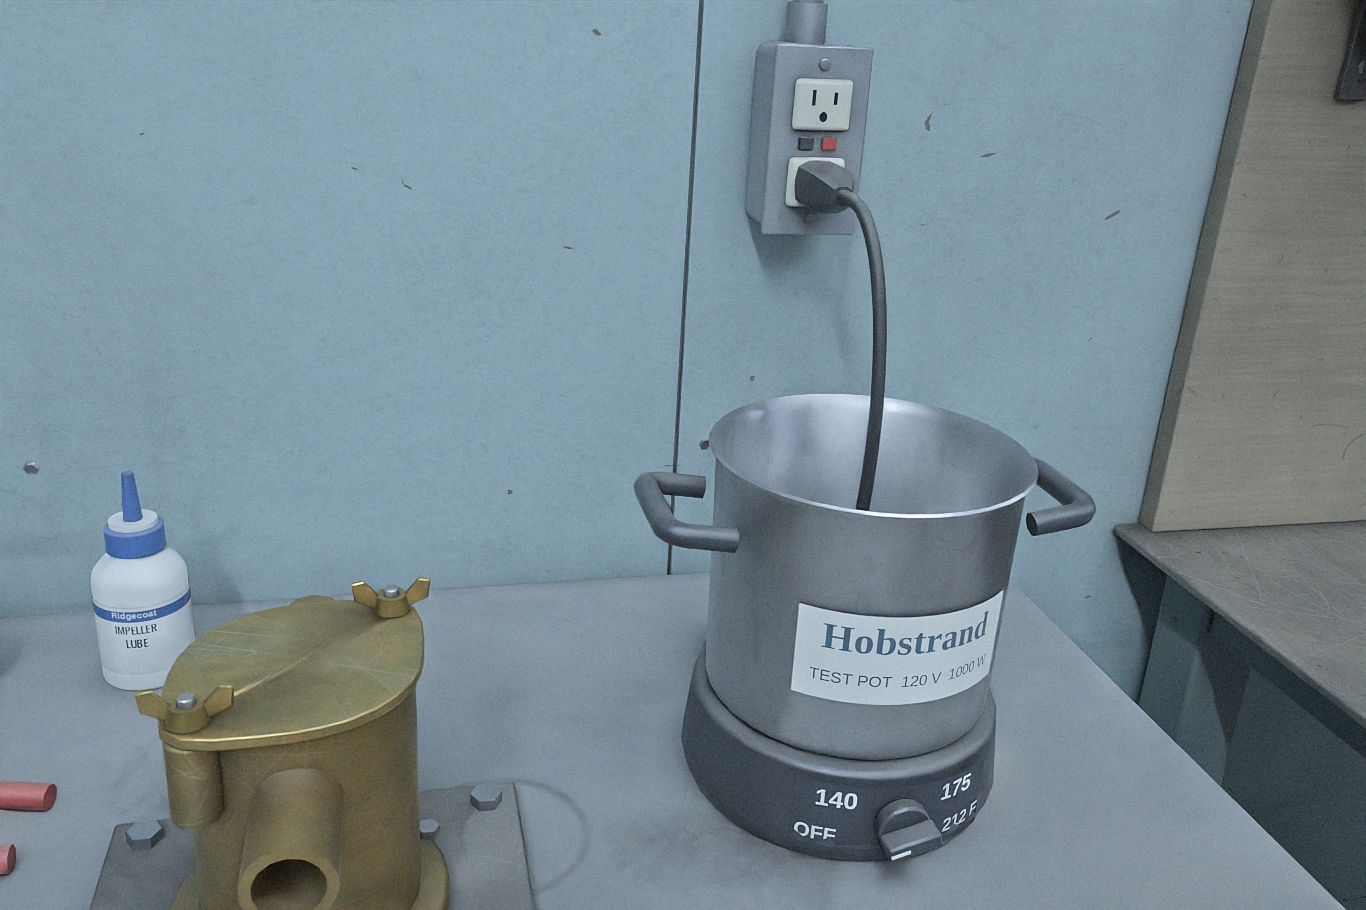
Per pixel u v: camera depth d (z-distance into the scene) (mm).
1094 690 723
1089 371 851
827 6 692
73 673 683
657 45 701
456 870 534
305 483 750
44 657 696
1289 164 802
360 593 493
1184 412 857
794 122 679
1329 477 909
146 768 608
